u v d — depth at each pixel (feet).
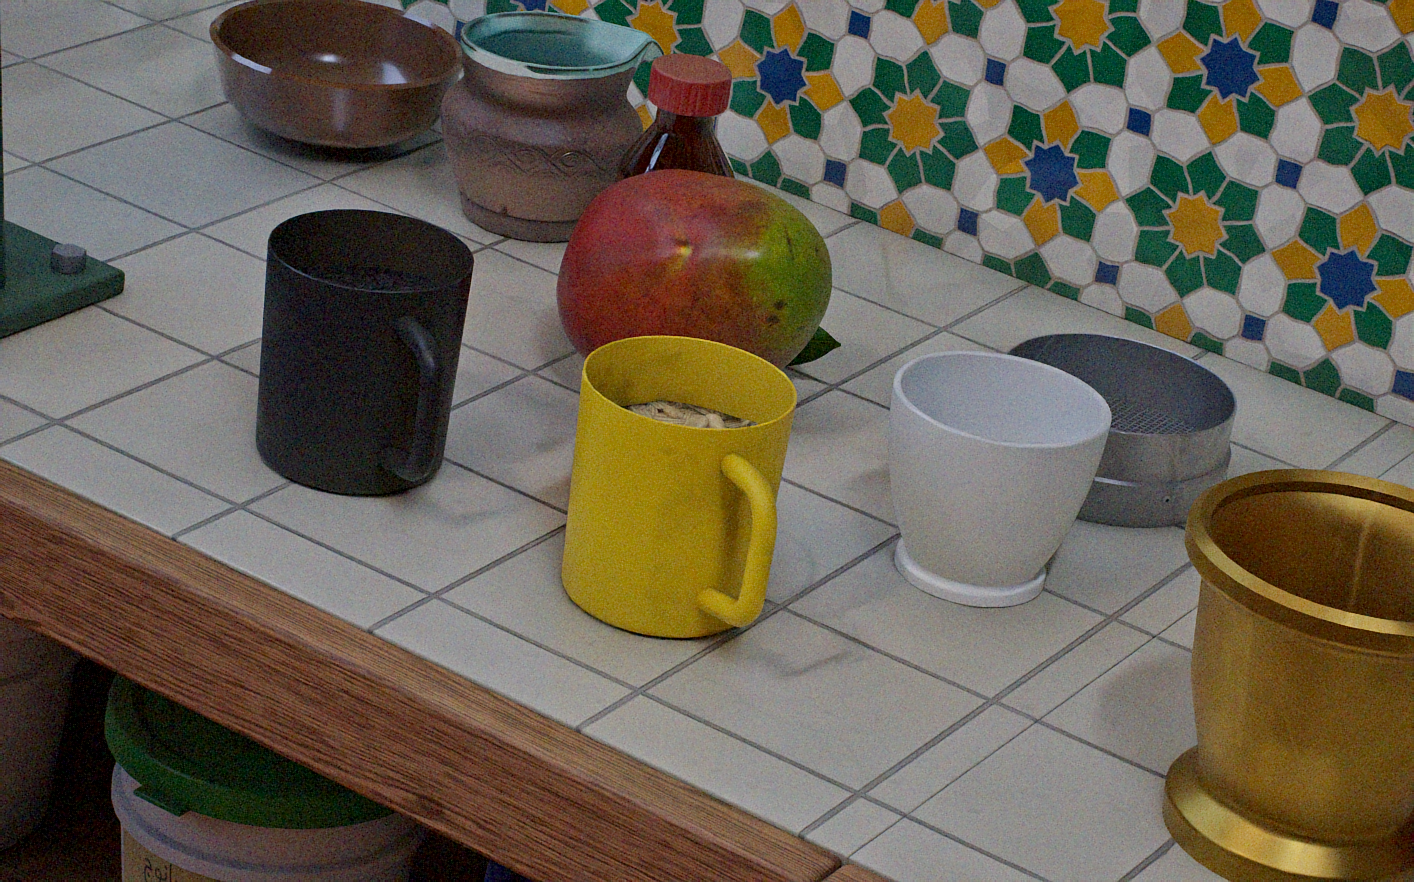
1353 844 4.356
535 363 5.431
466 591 4.759
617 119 5.799
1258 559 4.469
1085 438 4.818
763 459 4.638
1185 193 5.775
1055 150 5.886
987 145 5.954
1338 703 4.226
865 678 4.698
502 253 5.791
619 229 5.215
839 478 5.222
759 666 4.687
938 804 4.439
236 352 5.320
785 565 4.953
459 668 4.574
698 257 5.116
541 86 5.707
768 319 5.132
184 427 5.076
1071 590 5.006
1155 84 5.750
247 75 5.932
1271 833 4.355
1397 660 4.174
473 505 4.984
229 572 4.716
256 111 5.964
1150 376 5.462
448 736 4.491
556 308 5.625
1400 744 4.262
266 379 4.950
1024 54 5.867
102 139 5.984
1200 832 4.388
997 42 5.889
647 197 5.216
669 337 4.812
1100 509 5.190
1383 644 4.152
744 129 6.216
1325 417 5.661
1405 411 5.669
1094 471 4.882
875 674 4.711
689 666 4.661
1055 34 5.825
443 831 4.541
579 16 5.922
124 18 6.510
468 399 5.286
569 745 4.441
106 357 5.243
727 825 4.326
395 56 6.250
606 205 5.255
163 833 5.627
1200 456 5.204
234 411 5.143
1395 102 5.532
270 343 4.922
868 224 6.122
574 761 4.409
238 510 4.875
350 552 4.811
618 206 5.235
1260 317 5.763
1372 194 5.596
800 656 4.727
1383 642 4.150
